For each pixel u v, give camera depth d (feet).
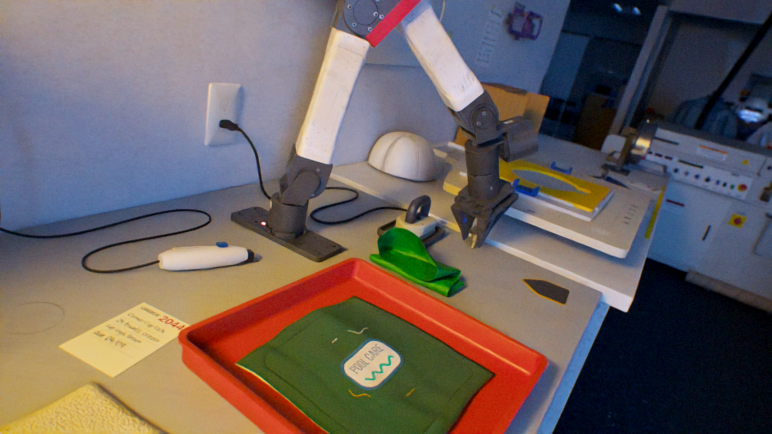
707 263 11.137
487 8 5.473
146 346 1.684
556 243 3.541
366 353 1.866
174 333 1.776
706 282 10.933
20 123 2.077
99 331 1.704
